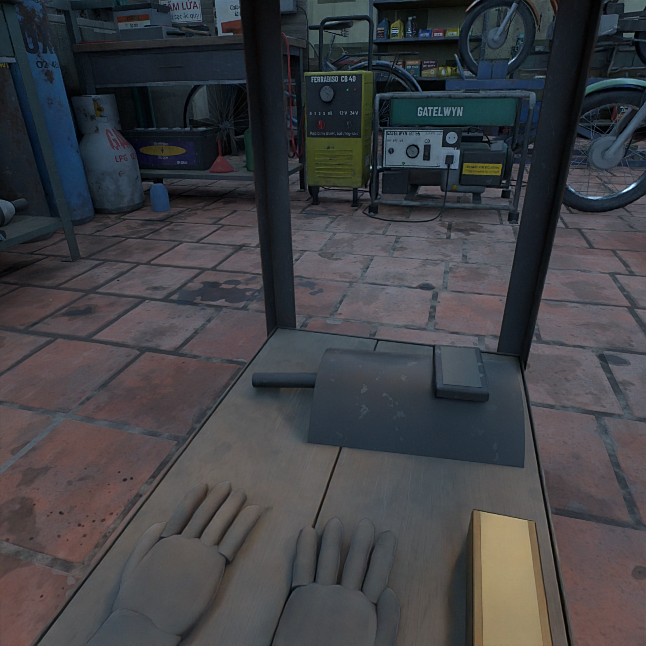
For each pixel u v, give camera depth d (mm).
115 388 1026
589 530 679
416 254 1769
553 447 835
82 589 450
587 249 1783
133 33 2278
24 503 745
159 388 1023
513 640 359
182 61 2250
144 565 450
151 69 2309
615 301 1367
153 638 391
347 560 454
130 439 877
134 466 815
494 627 368
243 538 482
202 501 544
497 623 371
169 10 2584
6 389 1030
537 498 537
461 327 1245
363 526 487
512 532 445
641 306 1336
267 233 835
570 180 2973
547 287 1468
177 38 2184
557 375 1036
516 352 817
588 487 751
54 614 427
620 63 4515
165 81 2318
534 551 427
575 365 1070
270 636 409
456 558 472
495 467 582
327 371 670
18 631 567
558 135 651
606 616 569
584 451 824
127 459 830
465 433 598
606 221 2121
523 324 790
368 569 448
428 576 456
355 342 868
